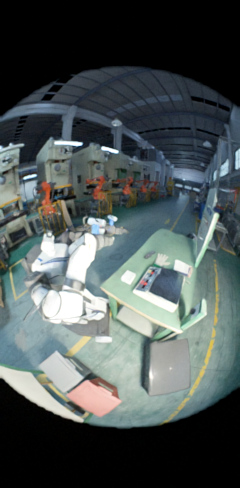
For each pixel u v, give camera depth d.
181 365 0.486
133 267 1.007
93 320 1.123
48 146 2.220
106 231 0.806
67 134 4.162
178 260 1.095
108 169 6.568
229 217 3.844
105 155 4.341
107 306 1.286
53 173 3.131
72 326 1.010
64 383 0.261
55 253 0.546
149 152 8.994
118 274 0.930
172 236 1.556
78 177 5.032
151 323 1.087
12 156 1.255
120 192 6.727
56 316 0.212
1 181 1.390
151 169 10.048
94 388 0.296
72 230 3.513
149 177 11.074
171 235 1.582
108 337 0.956
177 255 1.169
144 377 0.582
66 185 3.901
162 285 0.708
